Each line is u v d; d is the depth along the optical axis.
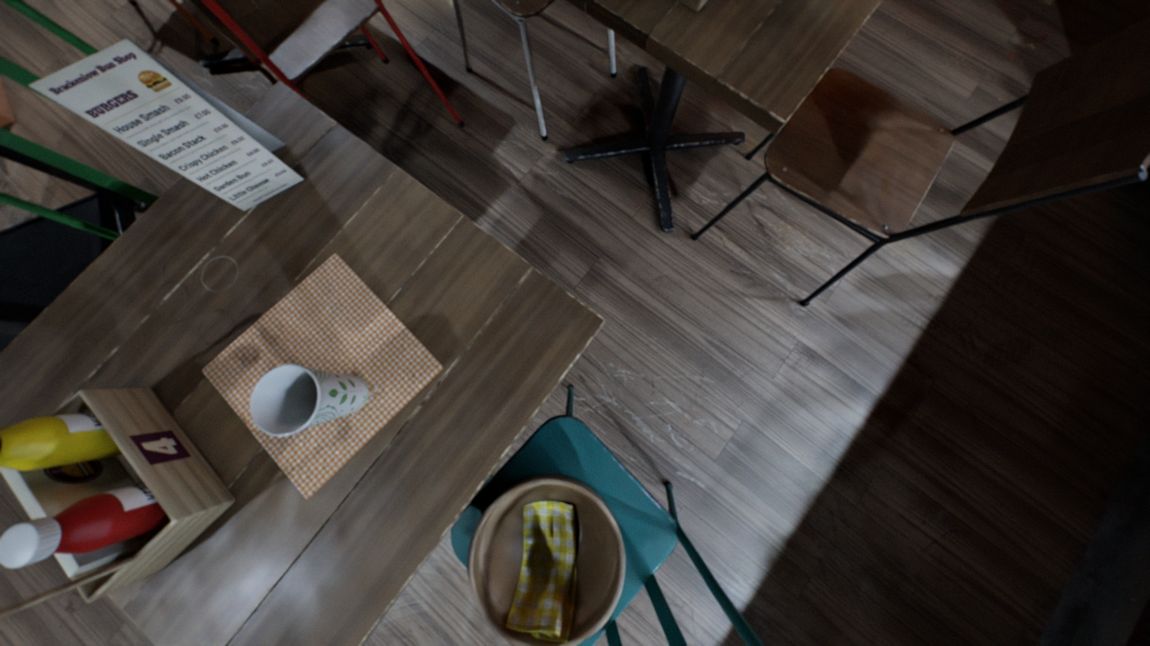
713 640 1.084
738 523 1.140
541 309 0.509
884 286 1.269
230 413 0.490
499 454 0.475
